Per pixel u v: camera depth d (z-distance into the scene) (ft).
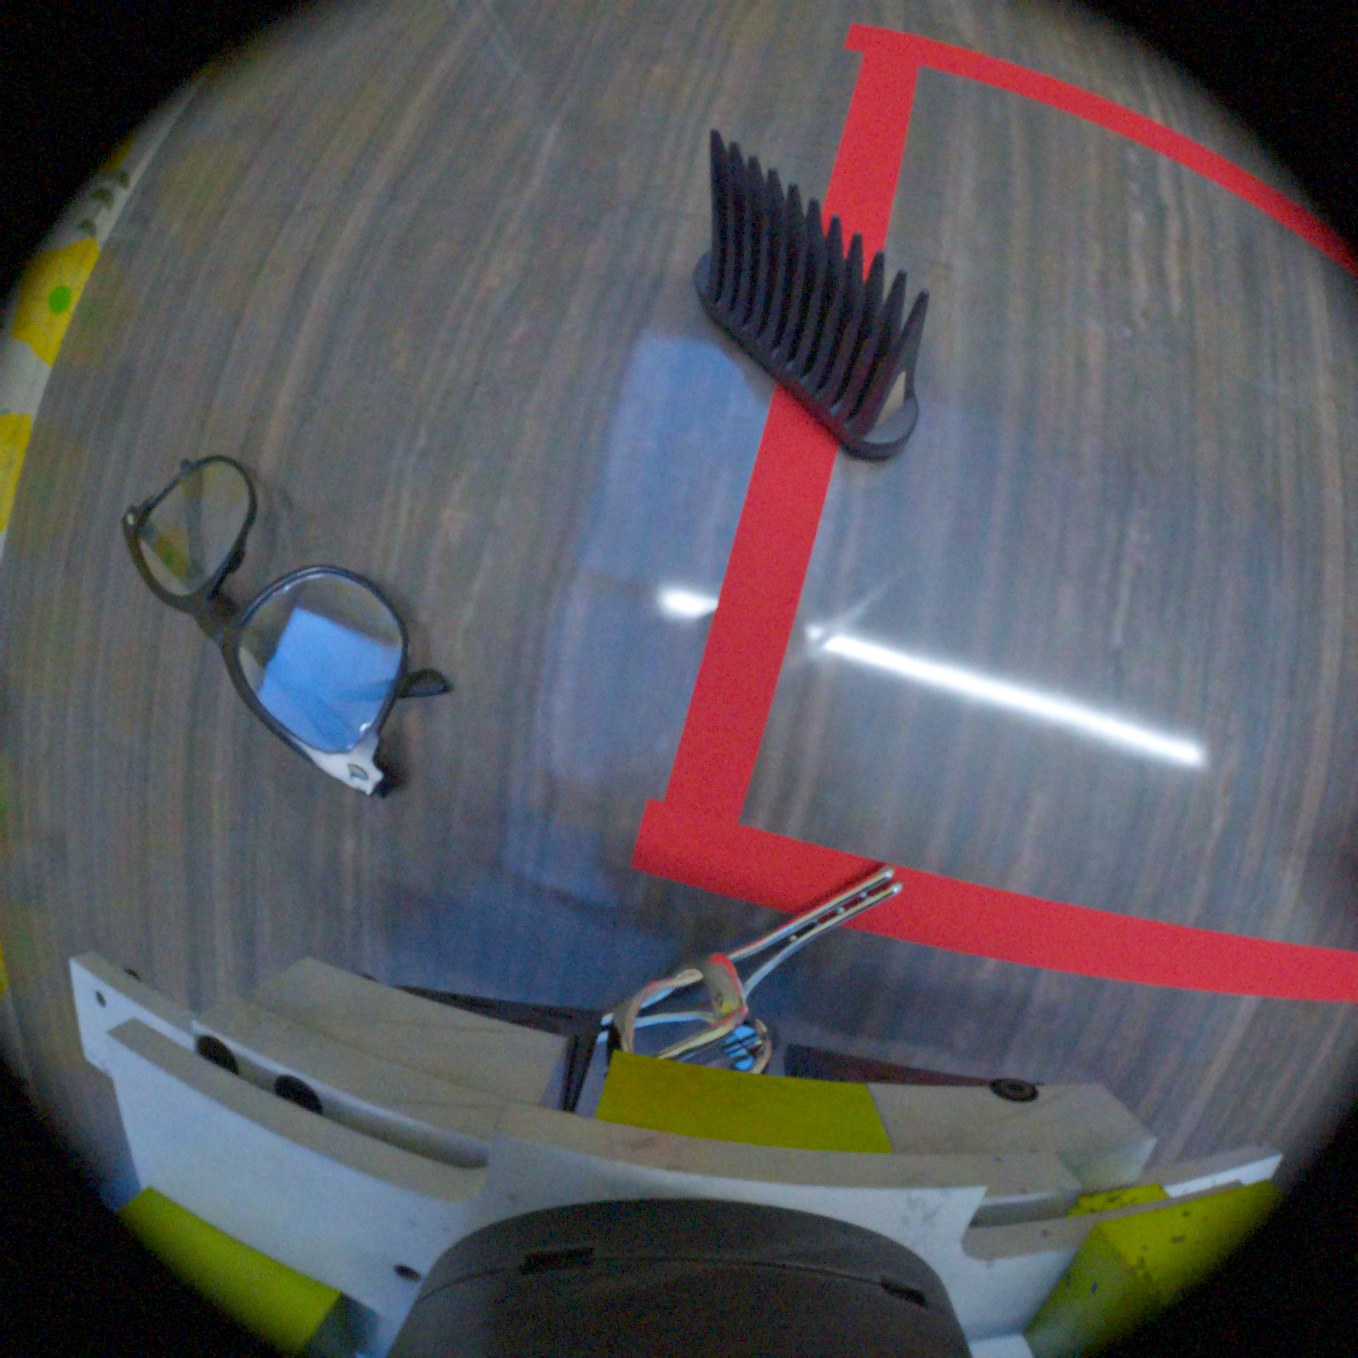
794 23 0.534
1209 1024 0.513
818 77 0.536
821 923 0.550
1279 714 0.499
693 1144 0.171
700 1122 0.184
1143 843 0.524
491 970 0.607
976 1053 0.549
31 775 0.718
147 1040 0.171
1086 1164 0.218
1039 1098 0.270
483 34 0.585
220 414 0.638
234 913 0.652
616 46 0.563
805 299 0.417
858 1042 0.564
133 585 0.663
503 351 0.588
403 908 0.617
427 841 0.611
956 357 0.535
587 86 0.569
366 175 0.608
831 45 0.531
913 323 0.334
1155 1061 0.522
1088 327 0.515
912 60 0.519
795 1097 0.207
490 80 0.584
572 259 0.577
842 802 0.561
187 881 0.662
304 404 0.619
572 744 0.589
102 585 0.674
